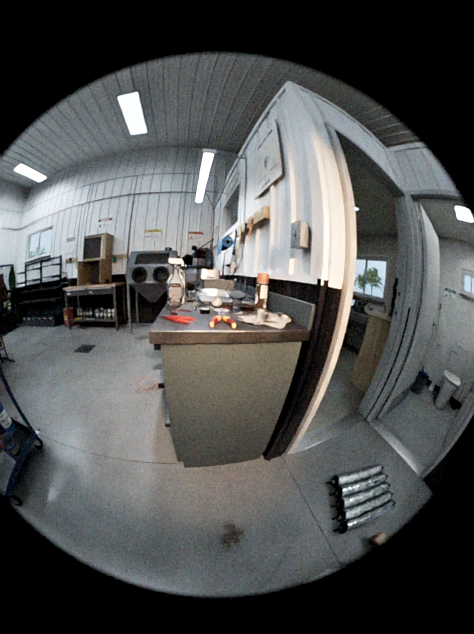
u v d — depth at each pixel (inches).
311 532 10.68
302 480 25.59
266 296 35.46
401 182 15.90
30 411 28.56
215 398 24.66
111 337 102.55
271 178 29.92
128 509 16.32
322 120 11.19
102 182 92.03
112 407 45.99
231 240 58.30
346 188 16.55
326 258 19.95
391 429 30.85
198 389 23.62
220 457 30.62
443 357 33.77
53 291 111.53
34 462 13.84
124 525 11.91
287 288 30.19
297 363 26.71
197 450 28.47
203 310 28.78
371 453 25.98
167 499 21.48
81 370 61.49
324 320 22.99
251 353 23.29
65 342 84.89
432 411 24.96
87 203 95.76
